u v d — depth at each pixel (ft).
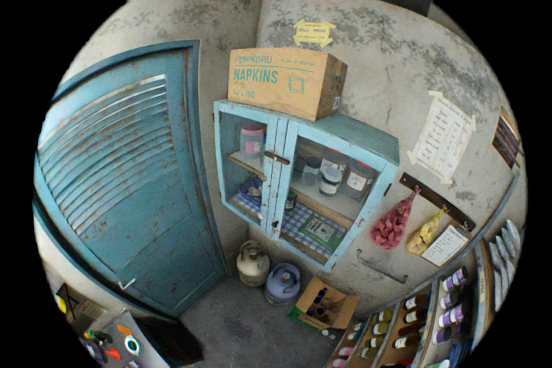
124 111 1.257
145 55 0.982
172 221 2.798
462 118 0.973
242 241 5.196
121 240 1.860
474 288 1.232
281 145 1.659
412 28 0.735
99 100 3.944
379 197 1.320
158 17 0.650
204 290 4.895
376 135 1.572
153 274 2.731
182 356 2.616
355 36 1.271
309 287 3.957
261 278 4.815
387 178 1.197
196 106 1.949
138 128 1.531
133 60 0.895
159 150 1.985
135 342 1.356
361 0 0.815
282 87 1.456
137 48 0.771
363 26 1.113
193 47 1.335
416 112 1.400
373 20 0.973
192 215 3.169
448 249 1.668
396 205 2.024
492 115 0.544
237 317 4.540
